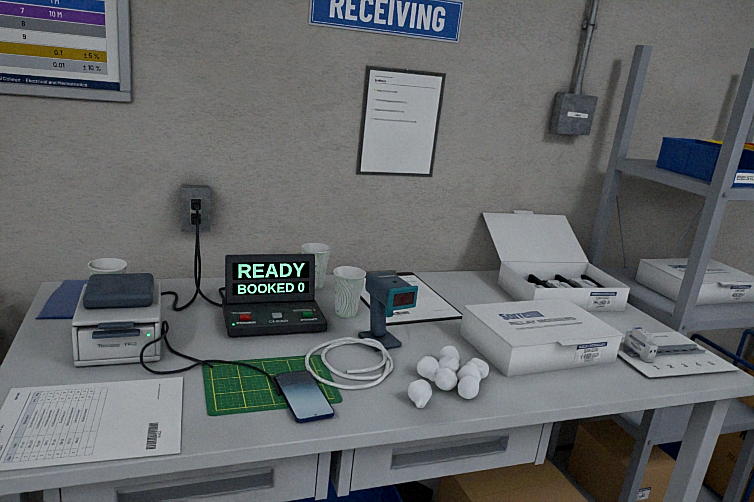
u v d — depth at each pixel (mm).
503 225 1816
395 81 1604
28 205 1413
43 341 1156
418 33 1581
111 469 853
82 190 1441
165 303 1375
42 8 1285
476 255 1891
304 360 1188
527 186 1866
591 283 1717
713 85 1975
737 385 1287
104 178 1449
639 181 2009
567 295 1565
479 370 1175
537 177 1867
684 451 1422
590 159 1911
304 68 1517
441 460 1122
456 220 1822
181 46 1406
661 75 1891
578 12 1720
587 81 1808
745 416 1893
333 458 1088
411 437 1022
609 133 1901
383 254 1778
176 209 1531
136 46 1375
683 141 1640
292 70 1509
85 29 1325
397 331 1363
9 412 936
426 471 1117
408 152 1687
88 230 1477
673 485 1454
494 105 1732
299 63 1509
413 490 1776
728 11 1893
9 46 1289
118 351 1091
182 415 979
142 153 1458
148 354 1112
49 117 1365
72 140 1397
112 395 1007
